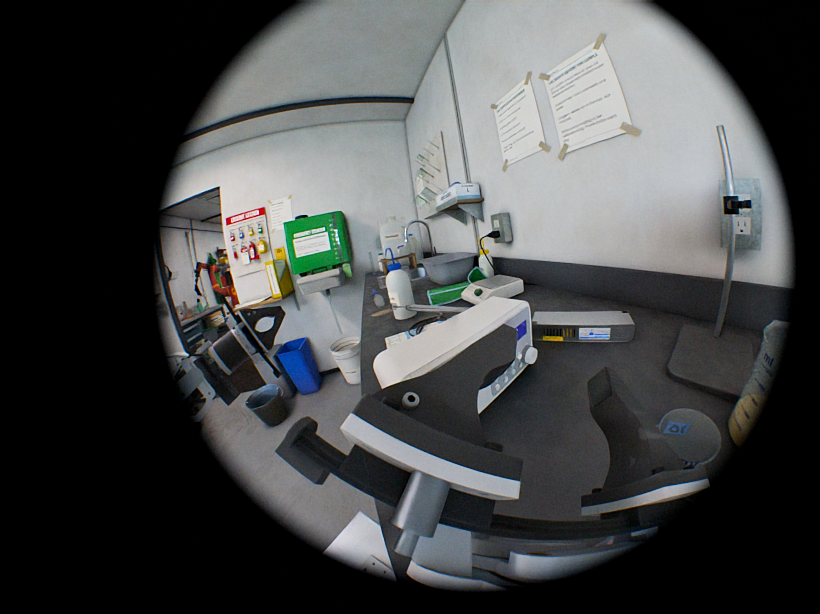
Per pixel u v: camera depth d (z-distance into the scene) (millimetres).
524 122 583
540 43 405
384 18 565
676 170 274
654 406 162
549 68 427
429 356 184
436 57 937
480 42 600
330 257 1408
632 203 383
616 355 275
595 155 427
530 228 707
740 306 193
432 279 1011
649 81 241
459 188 854
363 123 1557
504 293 611
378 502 111
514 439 182
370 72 965
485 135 780
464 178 1019
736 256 203
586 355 298
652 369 218
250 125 870
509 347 86
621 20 203
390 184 1789
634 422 67
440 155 1177
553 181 568
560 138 494
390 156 1748
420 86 1251
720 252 232
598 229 482
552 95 458
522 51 469
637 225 386
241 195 1070
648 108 272
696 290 276
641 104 281
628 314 322
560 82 419
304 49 551
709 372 152
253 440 684
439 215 1443
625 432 68
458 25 662
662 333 284
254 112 774
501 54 544
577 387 237
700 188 242
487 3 464
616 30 228
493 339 87
